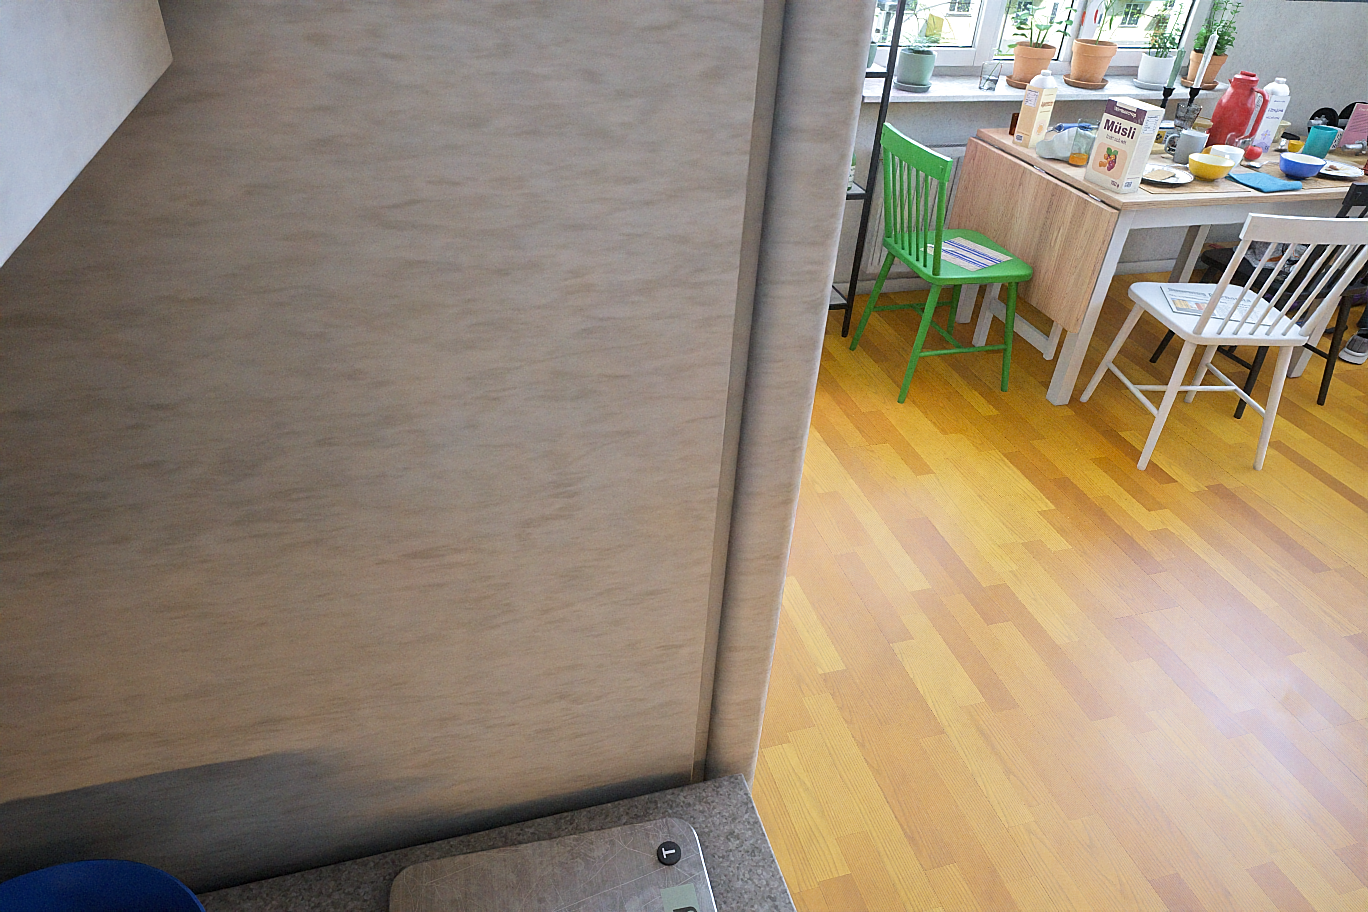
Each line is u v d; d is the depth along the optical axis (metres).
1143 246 4.059
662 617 0.615
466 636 0.572
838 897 1.570
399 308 0.437
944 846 1.664
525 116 0.403
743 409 0.546
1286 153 2.907
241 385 0.436
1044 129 3.009
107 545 0.464
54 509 0.444
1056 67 3.527
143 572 0.479
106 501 0.450
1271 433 2.989
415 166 0.401
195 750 0.561
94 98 0.247
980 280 2.820
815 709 1.913
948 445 2.813
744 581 0.619
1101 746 1.875
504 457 0.503
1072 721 1.926
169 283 0.400
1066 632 2.151
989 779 1.791
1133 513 2.569
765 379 0.526
